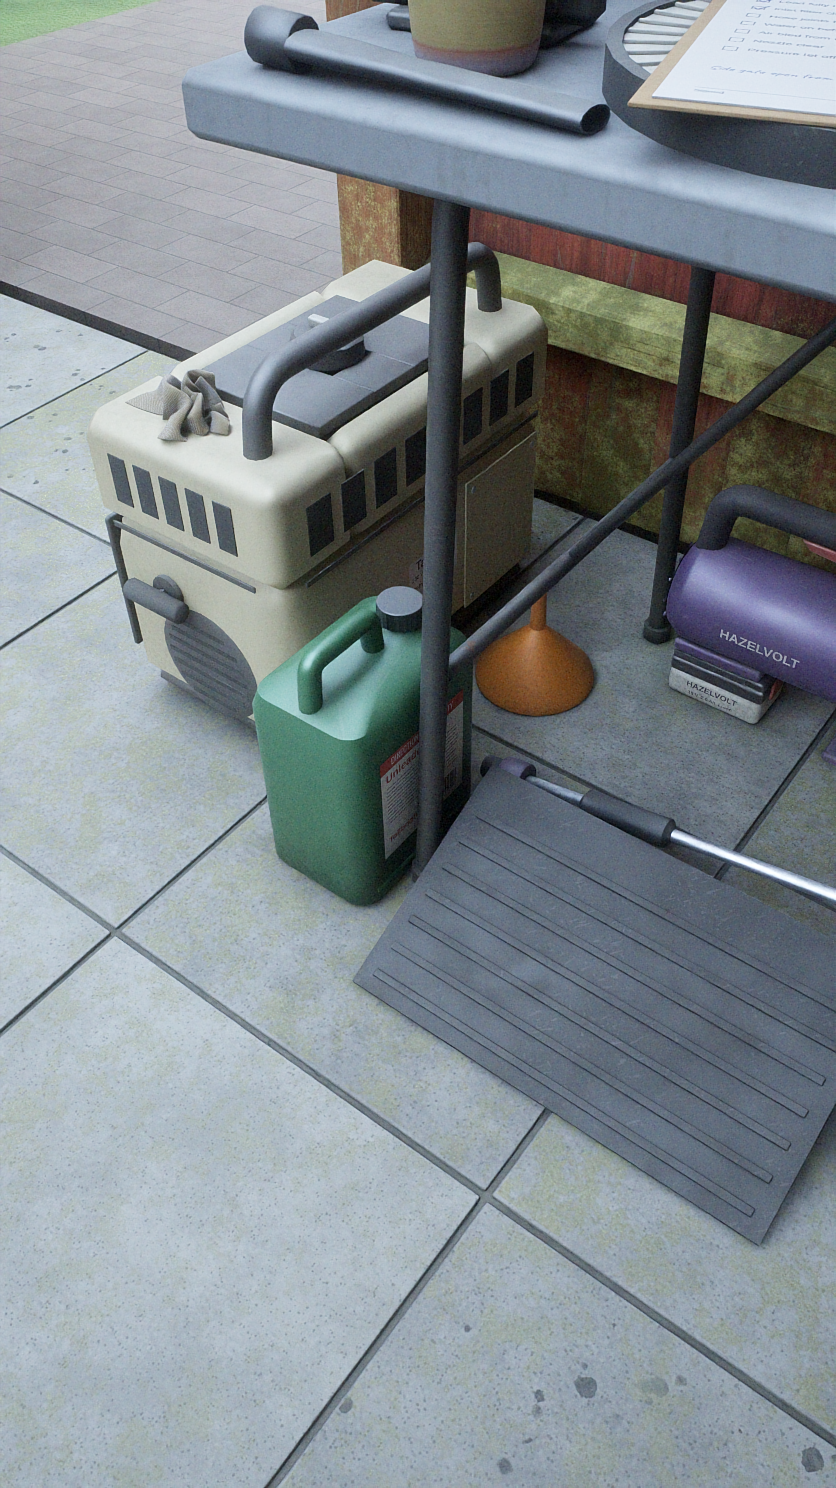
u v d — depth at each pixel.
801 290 0.544
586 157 0.574
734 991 0.997
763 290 1.299
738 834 1.226
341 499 1.108
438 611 0.952
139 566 1.227
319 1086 1.028
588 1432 0.829
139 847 1.229
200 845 1.230
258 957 1.127
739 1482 0.804
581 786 1.279
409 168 0.633
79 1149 0.990
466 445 1.252
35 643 1.472
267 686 1.053
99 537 1.638
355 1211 0.948
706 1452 0.818
